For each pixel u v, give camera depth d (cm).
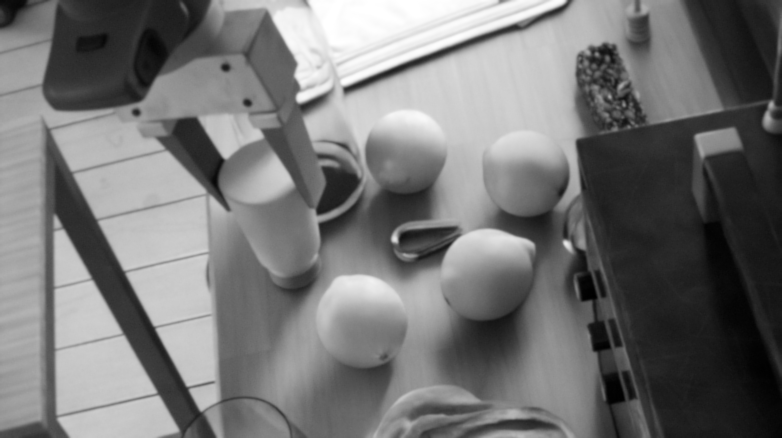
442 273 90.6
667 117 102.2
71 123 244.1
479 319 91.4
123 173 234.5
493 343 92.5
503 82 106.3
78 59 71.6
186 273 219.8
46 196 131.1
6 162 131.5
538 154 93.4
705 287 65.5
